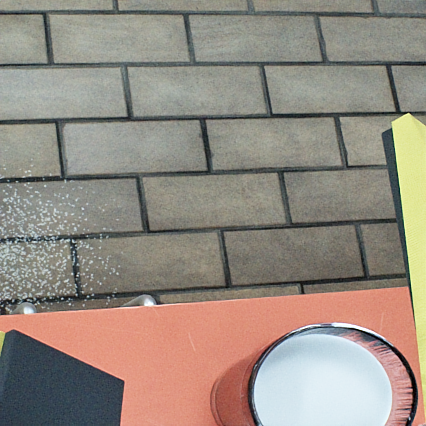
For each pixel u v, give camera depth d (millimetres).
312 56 1671
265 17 1669
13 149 1504
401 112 1685
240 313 610
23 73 1539
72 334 582
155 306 598
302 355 525
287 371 521
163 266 1513
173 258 1520
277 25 1670
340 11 1708
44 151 1515
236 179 1579
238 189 1576
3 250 1460
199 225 1544
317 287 1565
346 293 630
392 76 1699
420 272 92
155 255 1515
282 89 1641
